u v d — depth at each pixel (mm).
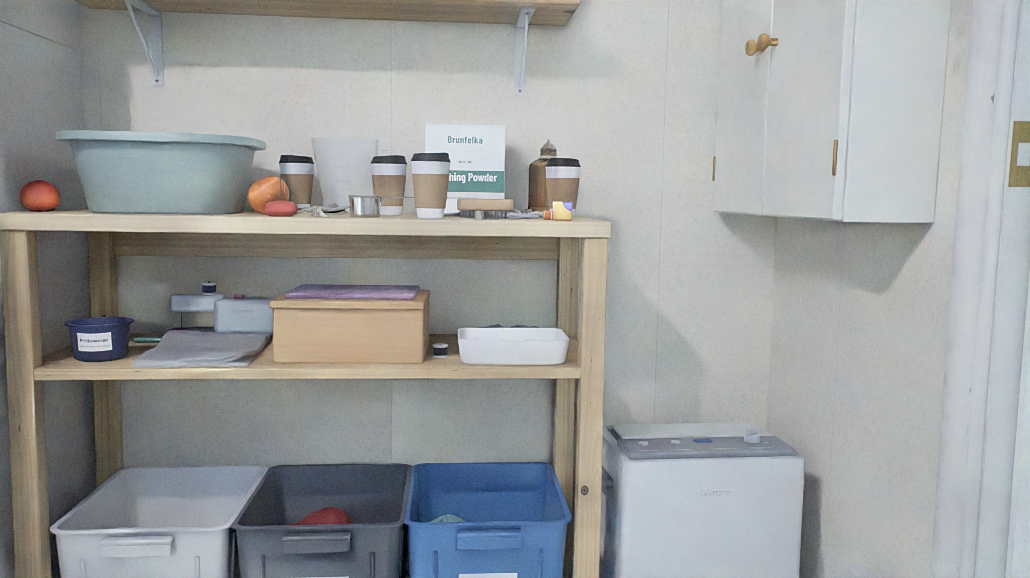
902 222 1223
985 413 1108
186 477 1712
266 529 1413
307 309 1426
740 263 1816
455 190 1611
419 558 1450
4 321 1344
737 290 1822
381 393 1788
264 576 1431
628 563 1489
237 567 1515
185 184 1403
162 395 1753
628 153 1771
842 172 1208
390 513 1749
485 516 1765
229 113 1700
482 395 1805
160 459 1768
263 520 1619
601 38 1740
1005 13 1057
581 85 1748
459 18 1668
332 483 1736
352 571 1444
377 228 1362
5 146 1388
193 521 1719
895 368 1330
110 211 1405
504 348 1431
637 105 1761
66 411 1610
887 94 1199
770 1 1460
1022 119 1063
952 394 1147
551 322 1799
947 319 1193
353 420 1790
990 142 1086
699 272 1811
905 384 1301
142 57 1676
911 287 1285
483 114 1739
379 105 1721
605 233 1391
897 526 1323
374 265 1756
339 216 1451
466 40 1720
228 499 1721
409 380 1789
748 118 1560
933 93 1204
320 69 1704
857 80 1193
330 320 1429
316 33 1696
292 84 1703
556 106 1748
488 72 1730
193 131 1699
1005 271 1084
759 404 1855
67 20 1608
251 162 1556
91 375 1367
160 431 1761
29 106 1465
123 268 1719
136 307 1729
